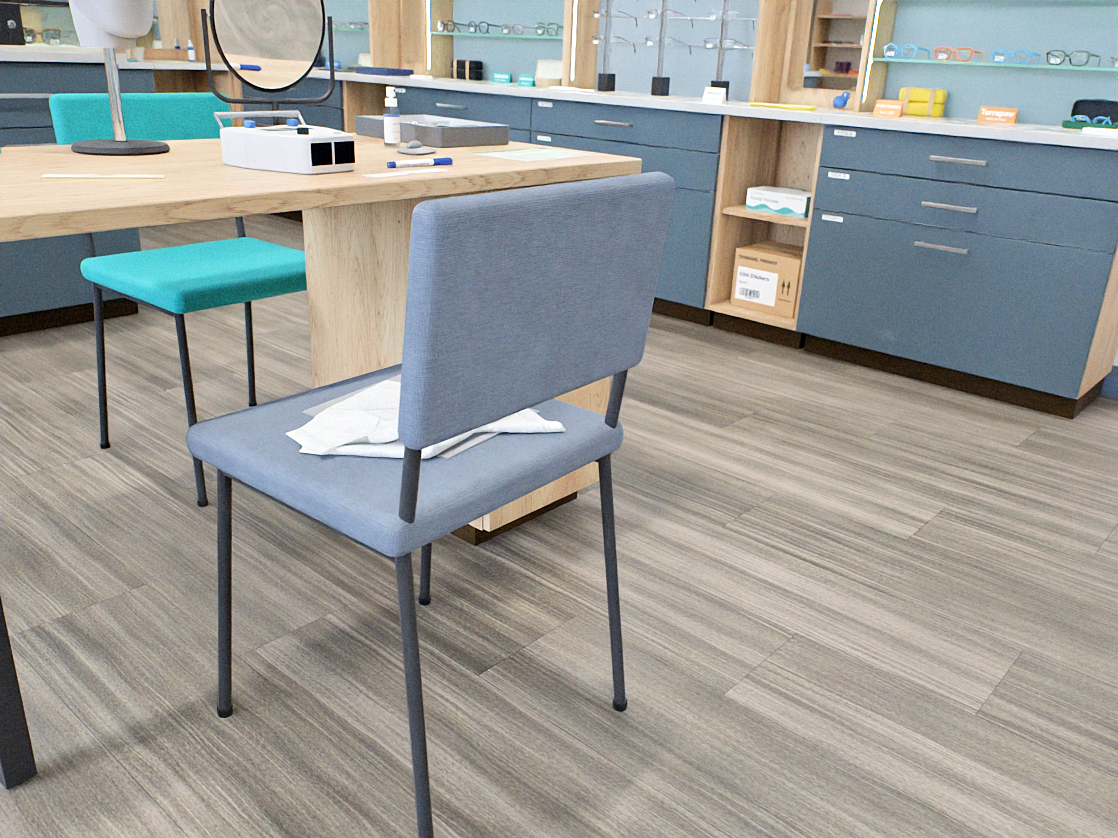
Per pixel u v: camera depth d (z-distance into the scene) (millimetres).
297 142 1405
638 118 3422
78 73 2942
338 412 1274
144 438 2341
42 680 1461
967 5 2942
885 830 1249
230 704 1400
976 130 2646
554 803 1268
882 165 2869
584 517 2047
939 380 2988
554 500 1969
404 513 1008
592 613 1700
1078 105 2772
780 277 3297
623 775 1323
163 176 1330
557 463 1202
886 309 2975
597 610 1709
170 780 1277
